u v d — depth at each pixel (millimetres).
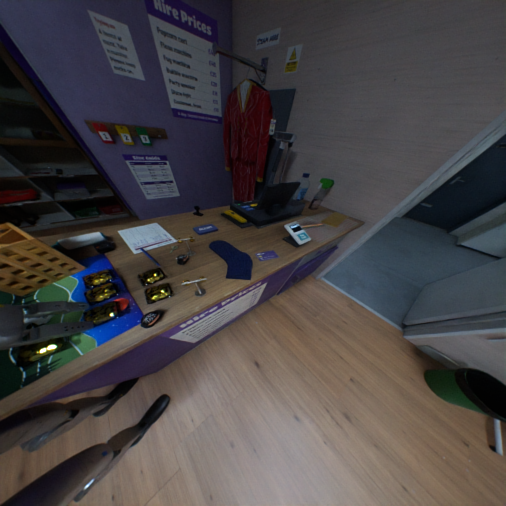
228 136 1218
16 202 1468
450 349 969
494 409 780
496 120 493
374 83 633
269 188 572
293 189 678
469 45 463
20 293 344
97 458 390
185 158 1281
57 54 680
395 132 661
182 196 1517
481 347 844
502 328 742
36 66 673
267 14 762
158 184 1310
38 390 240
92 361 275
